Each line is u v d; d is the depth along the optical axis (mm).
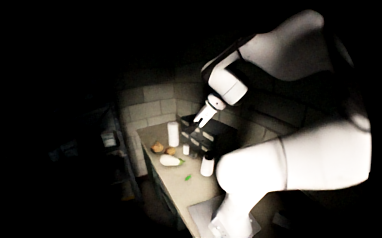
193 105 1179
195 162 827
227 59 221
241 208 282
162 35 1017
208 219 446
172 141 1018
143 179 1919
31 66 411
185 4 597
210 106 458
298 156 102
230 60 218
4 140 493
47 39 531
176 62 1182
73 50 541
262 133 559
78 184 1064
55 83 842
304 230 202
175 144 1032
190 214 500
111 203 1345
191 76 1043
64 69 676
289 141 126
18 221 272
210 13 483
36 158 709
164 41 1065
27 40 371
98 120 1236
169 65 1239
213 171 728
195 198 575
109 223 1253
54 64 495
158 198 1533
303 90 250
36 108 840
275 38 86
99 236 1079
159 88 1341
